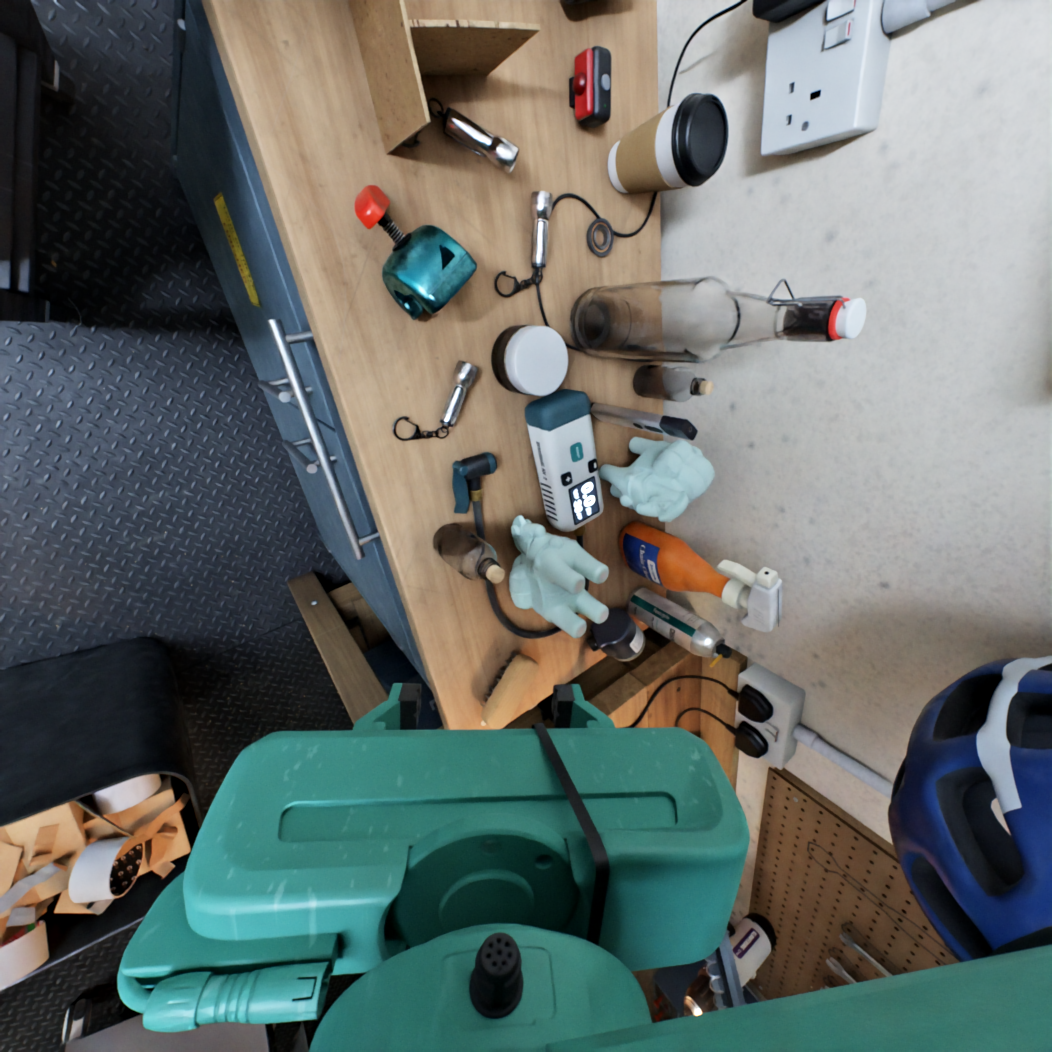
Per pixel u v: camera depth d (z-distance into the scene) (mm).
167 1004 124
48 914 779
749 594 529
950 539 485
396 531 466
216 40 308
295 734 201
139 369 945
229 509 1111
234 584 1166
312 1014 128
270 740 196
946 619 516
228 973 135
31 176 666
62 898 739
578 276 502
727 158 520
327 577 1299
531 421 497
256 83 311
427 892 155
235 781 175
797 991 983
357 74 341
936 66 373
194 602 1127
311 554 1255
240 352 1034
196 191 735
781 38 411
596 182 481
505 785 185
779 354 554
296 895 141
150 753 763
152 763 741
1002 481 435
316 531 1241
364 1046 98
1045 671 338
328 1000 1793
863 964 791
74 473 935
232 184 517
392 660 1132
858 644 611
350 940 145
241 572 1167
